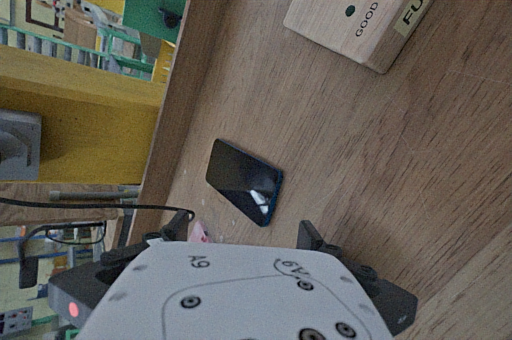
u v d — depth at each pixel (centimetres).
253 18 37.9
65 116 43.3
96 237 113.7
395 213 21.0
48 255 409.8
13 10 895.1
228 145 39.5
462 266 17.4
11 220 68.4
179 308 7.8
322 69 27.5
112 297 8.6
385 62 21.1
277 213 31.7
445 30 19.0
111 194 87.4
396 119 21.3
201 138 48.7
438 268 18.5
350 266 14.9
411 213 20.0
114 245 89.4
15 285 365.3
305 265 11.6
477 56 17.5
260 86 35.7
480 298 16.7
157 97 55.6
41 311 350.8
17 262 391.3
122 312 7.7
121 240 92.3
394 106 21.5
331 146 26.1
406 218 20.3
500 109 16.4
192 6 41.8
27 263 92.7
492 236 16.4
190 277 9.5
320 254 13.3
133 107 48.2
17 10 901.5
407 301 12.5
